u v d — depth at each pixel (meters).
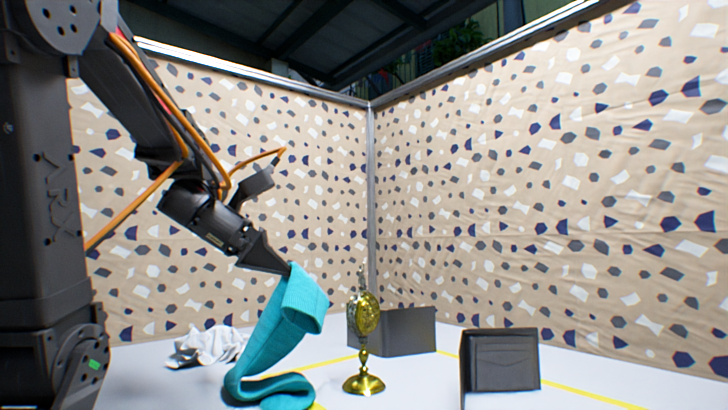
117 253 0.798
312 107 1.130
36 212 0.260
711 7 0.585
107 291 0.781
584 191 0.718
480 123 0.915
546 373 0.600
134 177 0.829
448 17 2.576
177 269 0.866
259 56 3.324
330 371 0.622
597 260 0.694
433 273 1.009
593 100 0.714
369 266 1.199
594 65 0.716
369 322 0.549
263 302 0.983
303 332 0.534
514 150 0.839
